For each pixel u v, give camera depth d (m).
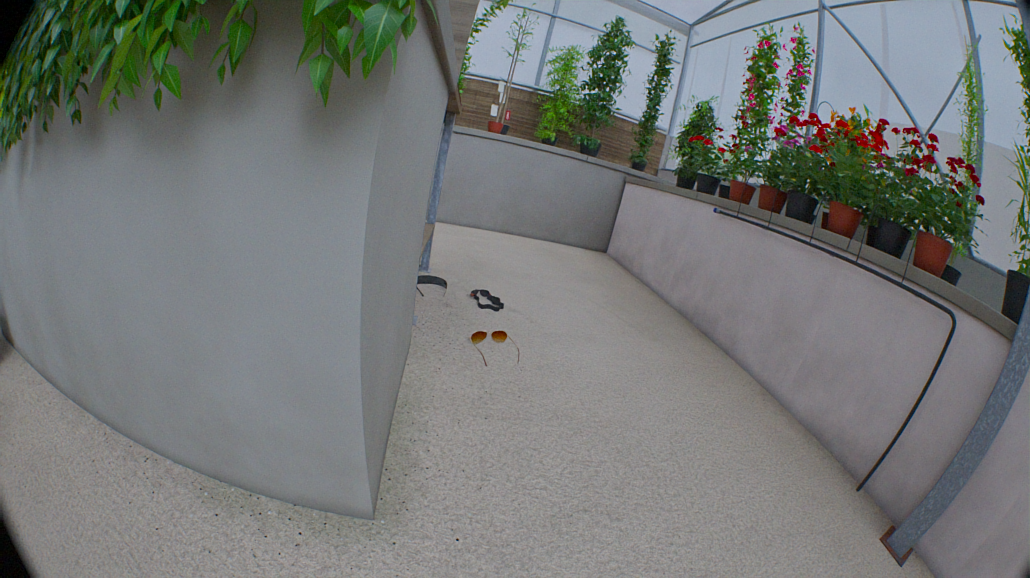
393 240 0.488
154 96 0.143
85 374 0.277
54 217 0.170
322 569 0.365
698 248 1.877
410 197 0.577
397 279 0.593
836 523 0.567
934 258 0.605
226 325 0.321
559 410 0.923
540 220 2.934
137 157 0.215
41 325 0.200
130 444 0.339
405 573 0.413
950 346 0.494
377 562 0.415
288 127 0.262
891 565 0.369
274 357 0.348
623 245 2.811
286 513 0.429
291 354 0.351
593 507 0.629
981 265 0.621
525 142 2.650
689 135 2.272
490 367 1.046
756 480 0.745
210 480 0.402
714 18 2.806
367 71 0.188
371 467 0.474
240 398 0.360
